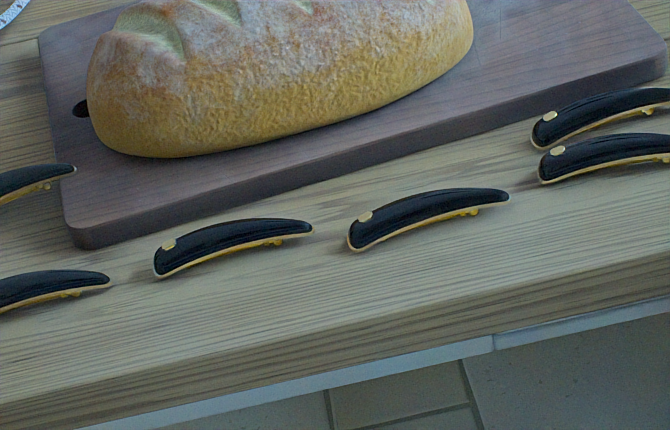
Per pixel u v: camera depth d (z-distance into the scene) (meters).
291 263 0.696
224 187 0.731
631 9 0.791
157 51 0.724
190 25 0.725
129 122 0.737
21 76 0.899
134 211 0.727
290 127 0.739
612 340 1.637
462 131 0.748
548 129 0.723
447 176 0.729
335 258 0.693
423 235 0.694
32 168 0.762
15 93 0.883
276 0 0.724
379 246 0.693
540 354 1.641
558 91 0.748
